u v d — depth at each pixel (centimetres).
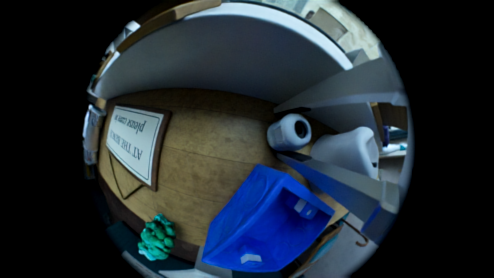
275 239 6.9
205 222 7.1
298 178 9.1
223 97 8.6
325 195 9.8
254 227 7.6
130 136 5.7
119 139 5.0
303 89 6.1
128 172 5.2
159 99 7.4
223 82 7.2
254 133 8.8
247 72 5.7
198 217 7.0
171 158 7.2
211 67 5.3
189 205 7.0
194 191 7.3
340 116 7.3
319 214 5.5
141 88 6.1
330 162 6.3
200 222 7.0
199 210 7.2
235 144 8.4
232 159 8.2
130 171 5.3
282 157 7.6
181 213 6.7
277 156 8.4
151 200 6.1
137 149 5.9
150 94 7.1
